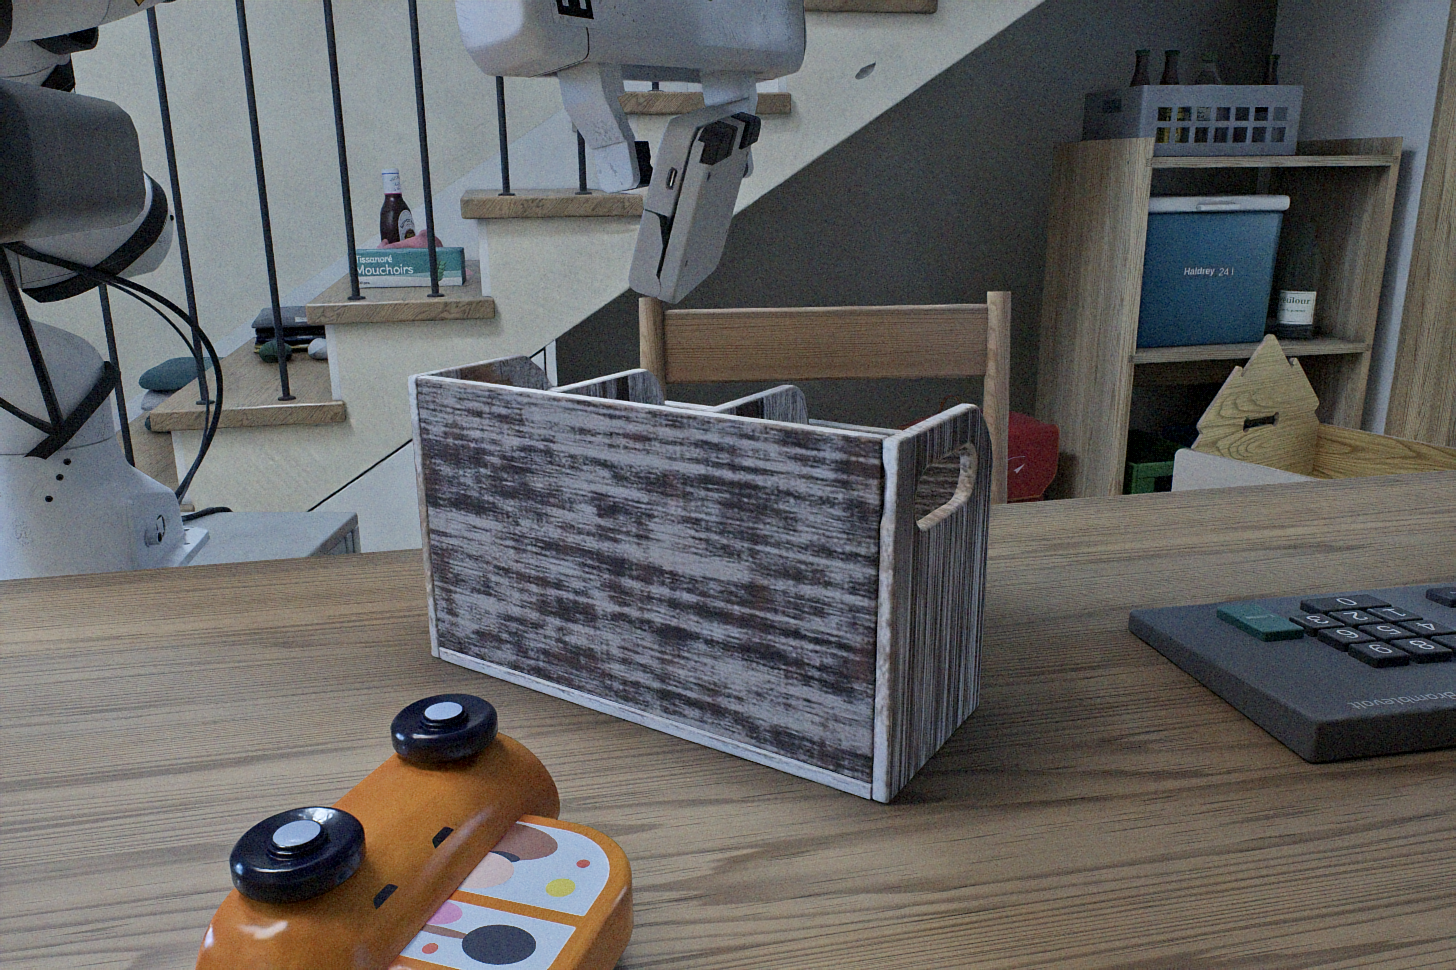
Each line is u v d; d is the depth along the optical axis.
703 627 0.423
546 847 0.297
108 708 0.475
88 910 0.344
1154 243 2.450
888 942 0.326
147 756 0.435
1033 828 0.381
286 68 2.775
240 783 0.415
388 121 2.856
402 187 2.905
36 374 0.936
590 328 3.105
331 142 2.841
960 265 3.287
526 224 2.063
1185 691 0.480
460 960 0.255
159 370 2.645
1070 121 3.241
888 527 0.368
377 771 0.305
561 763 0.427
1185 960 0.317
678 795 0.404
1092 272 2.556
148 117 2.739
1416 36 2.456
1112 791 0.404
